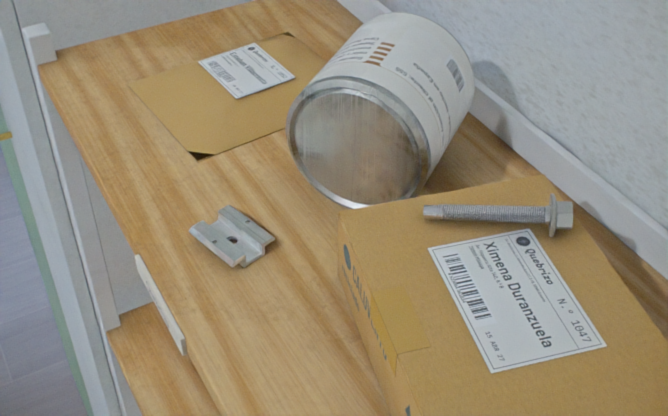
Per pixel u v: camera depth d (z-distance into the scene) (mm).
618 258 606
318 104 593
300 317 561
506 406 436
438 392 442
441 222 544
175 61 807
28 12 832
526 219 529
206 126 706
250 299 573
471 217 534
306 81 749
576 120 663
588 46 625
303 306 568
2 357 2124
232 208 627
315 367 529
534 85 696
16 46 847
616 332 475
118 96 761
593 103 640
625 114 613
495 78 741
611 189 618
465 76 643
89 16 866
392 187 609
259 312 564
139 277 1108
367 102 574
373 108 575
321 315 562
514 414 432
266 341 545
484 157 696
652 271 596
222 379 522
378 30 632
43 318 2224
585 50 629
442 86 610
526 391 443
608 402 438
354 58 598
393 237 533
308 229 627
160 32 850
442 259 518
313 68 769
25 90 879
